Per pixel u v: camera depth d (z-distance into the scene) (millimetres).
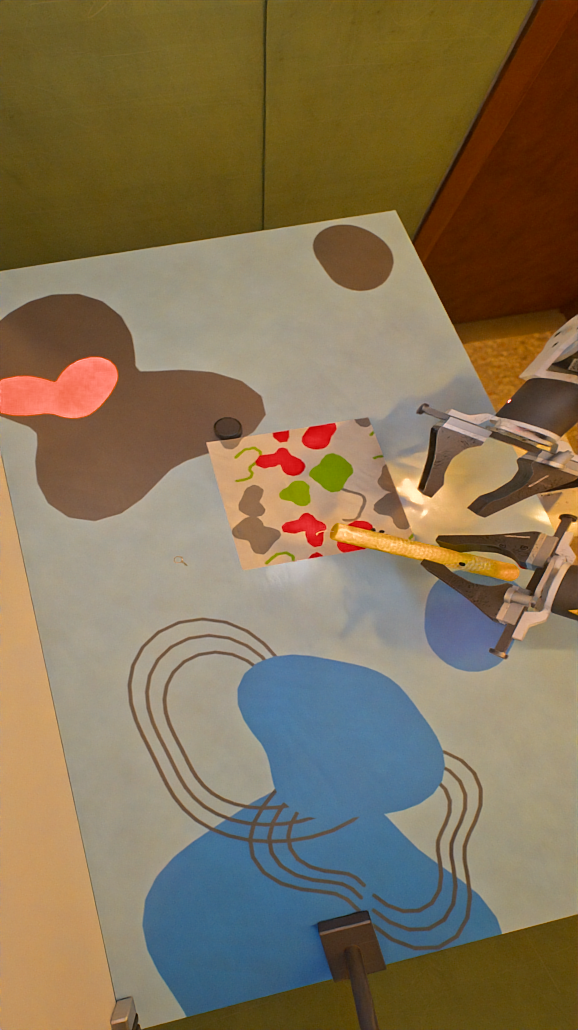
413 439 479
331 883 380
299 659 423
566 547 288
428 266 1036
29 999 279
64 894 341
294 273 527
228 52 447
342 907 376
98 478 463
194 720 409
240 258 531
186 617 431
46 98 461
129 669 418
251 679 418
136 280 521
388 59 479
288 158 585
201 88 478
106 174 564
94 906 371
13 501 455
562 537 295
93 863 381
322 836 388
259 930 371
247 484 462
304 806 393
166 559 444
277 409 485
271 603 435
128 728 406
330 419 483
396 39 460
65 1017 302
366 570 444
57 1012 297
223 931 370
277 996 474
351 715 412
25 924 295
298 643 426
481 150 621
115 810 390
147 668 419
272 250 534
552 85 619
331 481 465
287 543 448
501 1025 413
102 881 377
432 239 810
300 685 417
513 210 882
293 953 367
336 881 380
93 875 378
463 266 1063
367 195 679
